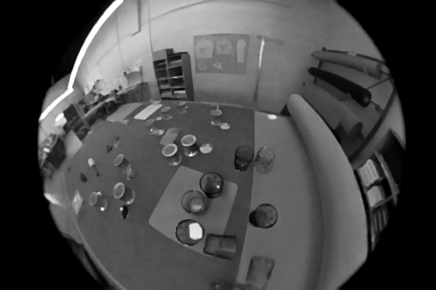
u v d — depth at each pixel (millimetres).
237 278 171
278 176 459
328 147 289
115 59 1745
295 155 548
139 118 812
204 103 962
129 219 278
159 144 589
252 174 471
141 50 1679
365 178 316
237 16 1033
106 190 335
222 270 197
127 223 262
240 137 642
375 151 240
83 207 201
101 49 1205
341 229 108
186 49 1733
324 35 669
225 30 1322
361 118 530
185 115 814
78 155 447
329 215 182
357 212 92
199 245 261
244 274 181
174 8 870
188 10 958
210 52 1716
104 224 211
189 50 1750
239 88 2275
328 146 290
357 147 612
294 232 271
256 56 1629
